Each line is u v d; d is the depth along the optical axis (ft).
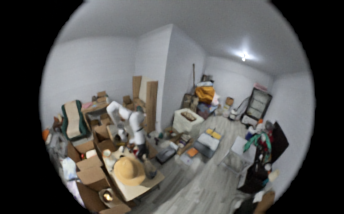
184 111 7.943
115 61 6.561
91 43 3.813
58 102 2.608
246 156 3.732
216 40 5.122
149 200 2.569
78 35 1.893
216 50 7.919
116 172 1.624
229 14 1.727
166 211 2.101
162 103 6.503
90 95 5.695
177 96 8.157
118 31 4.170
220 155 6.067
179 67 6.753
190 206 2.469
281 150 2.286
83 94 5.032
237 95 11.668
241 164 4.974
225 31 3.289
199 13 2.329
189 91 10.300
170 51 5.151
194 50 7.883
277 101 5.381
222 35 3.938
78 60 3.497
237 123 11.124
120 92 8.298
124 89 8.548
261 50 3.198
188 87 9.653
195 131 7.522
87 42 3.429
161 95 6.256
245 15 1.310
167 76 5.900
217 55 10.205
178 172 4.607
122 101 8.850
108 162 1.819
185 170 4.791
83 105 4.775
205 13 2.221
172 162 5.276
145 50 6.557
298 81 1.661
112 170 2.049
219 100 13.505
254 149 4.167
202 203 2.604
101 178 1.600
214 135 6.979
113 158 2.008
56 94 2.260
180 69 6.986
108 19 2.105
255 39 2.509
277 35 1.006
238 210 1.313
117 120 2.496
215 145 5.898
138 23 3.532
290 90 2.916
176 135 7.324
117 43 5.816
